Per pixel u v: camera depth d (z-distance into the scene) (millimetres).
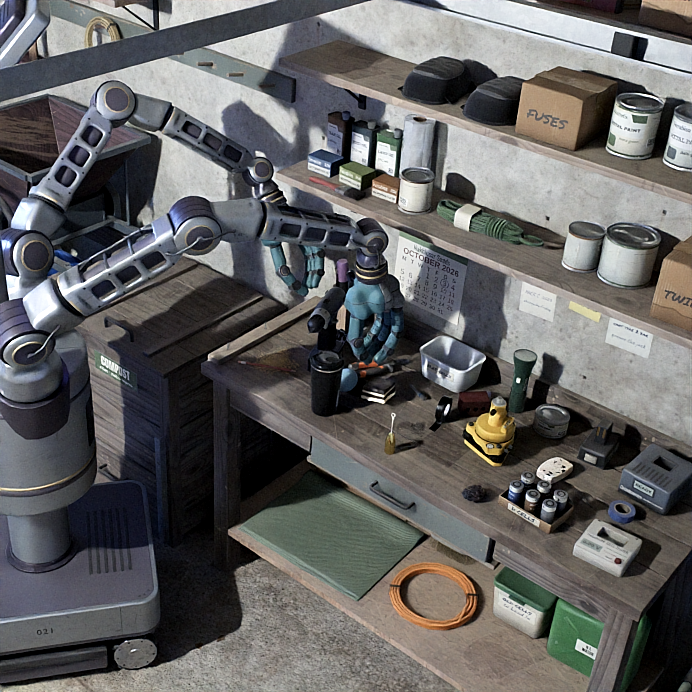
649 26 2120
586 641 2870
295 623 3283
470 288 2989
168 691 3043
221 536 3372
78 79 1551
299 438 2929
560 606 2877
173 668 3112
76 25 3664
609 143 2352
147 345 3229
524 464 2727
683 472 2614
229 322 3369
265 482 3832
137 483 3361
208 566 3464
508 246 2653
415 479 2650
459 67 2597
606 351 2777
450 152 2849
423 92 2546
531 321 2896
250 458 3685
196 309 3423
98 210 3694
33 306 2422
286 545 3281
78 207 3618
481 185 2826
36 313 2411
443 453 2745
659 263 2578
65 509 3002
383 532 3358
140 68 3535
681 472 2614
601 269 2526
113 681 3061
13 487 2746
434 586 3185
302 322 3246
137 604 2942
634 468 2617
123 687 3046
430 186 2746
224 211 2418
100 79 3695
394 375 3033
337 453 2831
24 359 2445
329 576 3181
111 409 3440
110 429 3495
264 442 3715
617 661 2467
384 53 2863
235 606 3326
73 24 3672
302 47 3042
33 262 2743
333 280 3335
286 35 3063
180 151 3570
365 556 3265
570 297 2480
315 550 3273
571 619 2868
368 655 3195
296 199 3300
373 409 2889
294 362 3059
